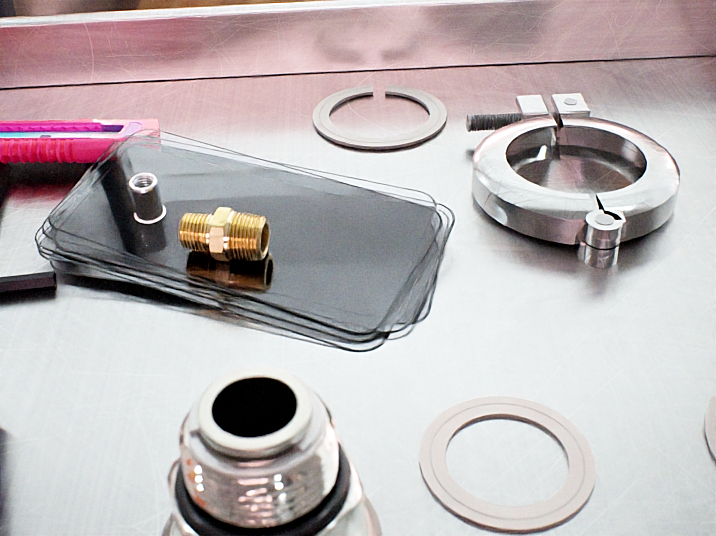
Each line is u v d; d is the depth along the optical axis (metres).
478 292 0.336
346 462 0.207
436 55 0.489
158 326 0.329
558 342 0.312
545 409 0.285
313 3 0.537
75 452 0.282
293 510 0.192
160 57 0.489
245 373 0.204
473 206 0.382
